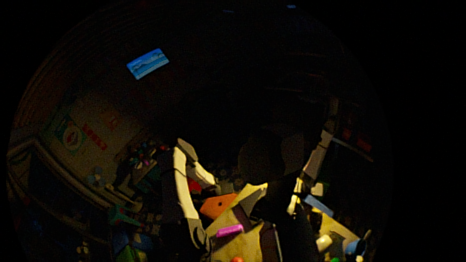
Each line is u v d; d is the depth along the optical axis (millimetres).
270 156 115
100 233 2358
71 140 1206
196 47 1655
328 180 565
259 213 200
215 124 2353
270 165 115
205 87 2143
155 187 2243
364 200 371
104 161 1770
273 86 1261
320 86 1244
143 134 1990
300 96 129
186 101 1958
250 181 148
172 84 1891
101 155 1695
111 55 945
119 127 1718
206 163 2031
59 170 1036
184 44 1505
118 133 1751
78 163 1434
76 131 1221
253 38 2119
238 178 1556
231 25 1525
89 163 1586
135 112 1774
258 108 2375
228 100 2266
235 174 1619
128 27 531
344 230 201
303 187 417
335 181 784
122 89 1438
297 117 116
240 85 2749
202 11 745
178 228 209
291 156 121
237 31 1719
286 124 132
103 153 1708
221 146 2123
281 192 169
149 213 1934
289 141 112
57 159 997
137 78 1433
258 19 1265
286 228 150
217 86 1975
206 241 203
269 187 190
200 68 1837
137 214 1951
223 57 2066
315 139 106
